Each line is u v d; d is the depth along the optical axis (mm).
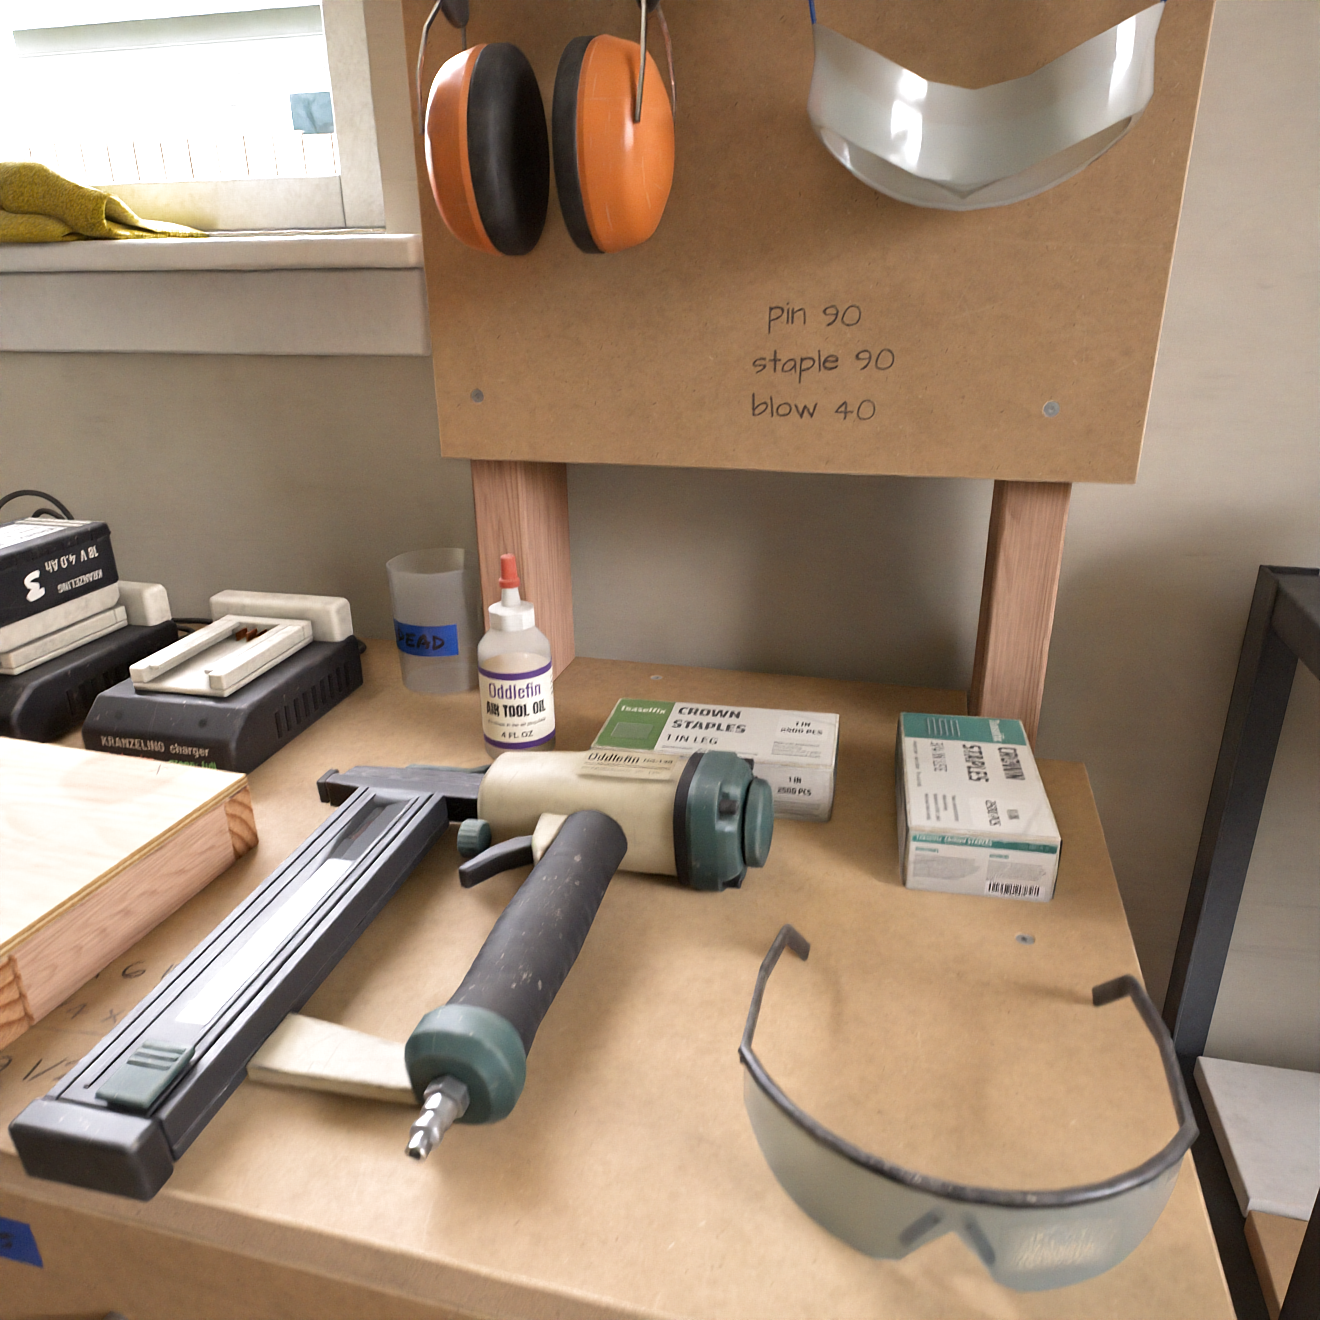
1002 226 528
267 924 444
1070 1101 383
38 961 426
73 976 445
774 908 499
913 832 500
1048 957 461
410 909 502
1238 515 677
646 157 487
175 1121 353
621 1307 310
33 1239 389
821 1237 331
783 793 571
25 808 512
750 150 546
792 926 439
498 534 691
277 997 407
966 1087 390
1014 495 594
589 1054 409
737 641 804
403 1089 373
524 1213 341
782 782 569
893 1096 386
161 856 489
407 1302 342
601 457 631
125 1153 334
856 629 775
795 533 760
